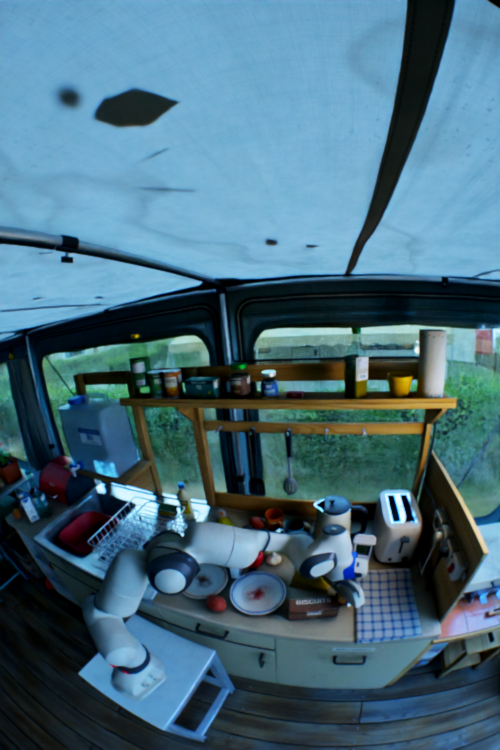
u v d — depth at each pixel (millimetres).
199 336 1204
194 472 3869
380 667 602
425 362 771
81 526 1276
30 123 96
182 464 4320
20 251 348
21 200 204
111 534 1121
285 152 204
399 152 166
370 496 3085
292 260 724
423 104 94
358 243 508
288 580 849
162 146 179
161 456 4595
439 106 90
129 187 250
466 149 126
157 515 1285
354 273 933
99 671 537
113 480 1164
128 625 778
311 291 1016
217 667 700
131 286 857
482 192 186
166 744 475
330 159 208
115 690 473
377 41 51
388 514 868
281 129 167
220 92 118
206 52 76
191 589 830
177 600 783
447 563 612
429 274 810
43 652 875
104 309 1279
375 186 241
